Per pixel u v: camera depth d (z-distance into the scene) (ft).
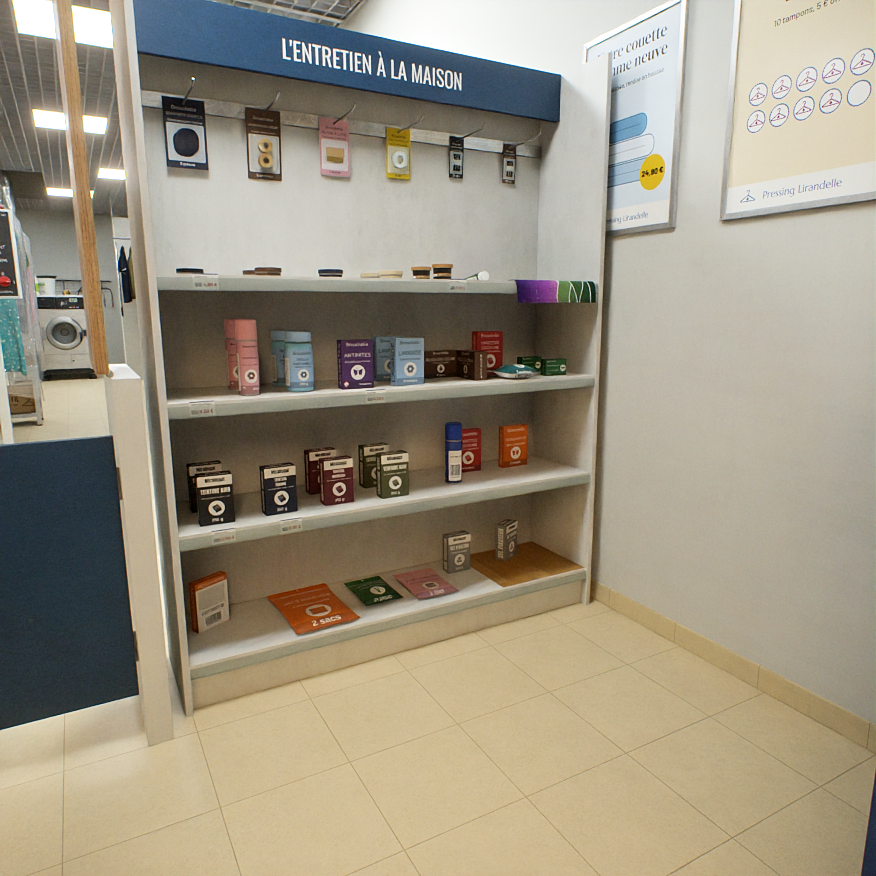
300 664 6.304
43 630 4.979
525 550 8.412
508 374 6.903
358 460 7.359
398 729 5.574
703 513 6.525
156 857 4.280
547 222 7.832
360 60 6.274
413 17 10.600
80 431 19.404
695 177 6.227
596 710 5.826
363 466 6.909
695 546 6.652
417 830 4.493
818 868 4.175
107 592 5.154
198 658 5.840
